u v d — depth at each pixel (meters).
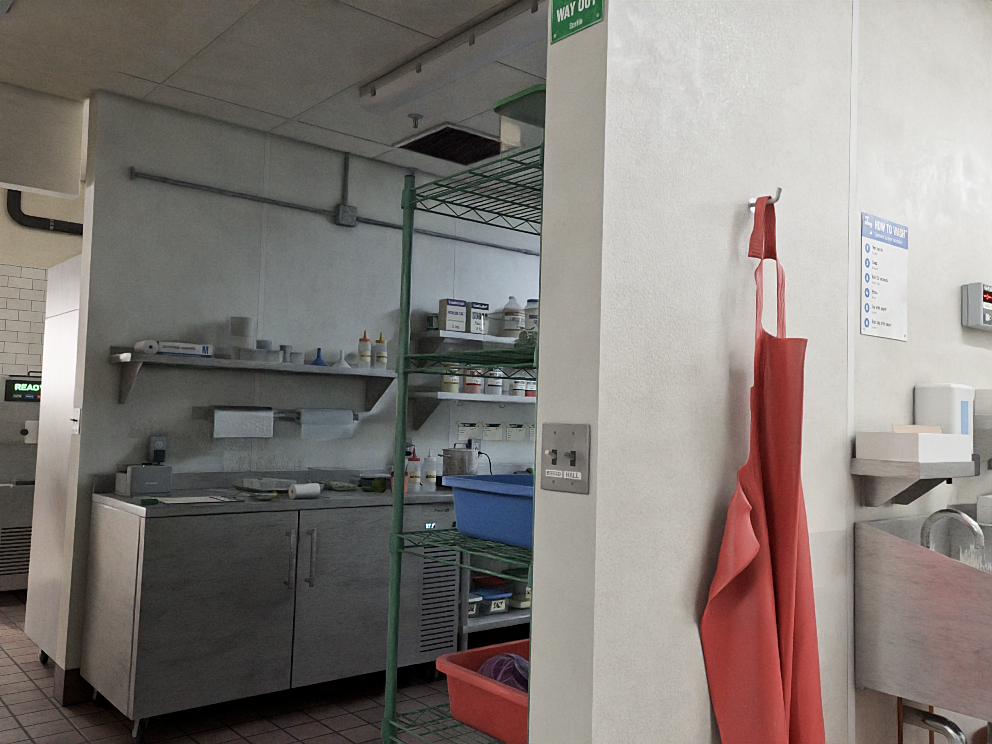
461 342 5.181
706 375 1.602
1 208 6.277
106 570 3.583
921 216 2.166
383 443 4.819
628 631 1.448
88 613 3.734
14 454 5.762
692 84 1.596
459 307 4.938
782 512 1.607
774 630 1.573
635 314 1.480
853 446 1.923
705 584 1.583
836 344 1.897
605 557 1.417
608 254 1.441
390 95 3.625
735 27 1.685
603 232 1.435
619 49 1.470
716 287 1.628
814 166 1.857
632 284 1.477
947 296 2.248
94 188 3.896
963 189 2.322
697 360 1.586
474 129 4.269
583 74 1.492
